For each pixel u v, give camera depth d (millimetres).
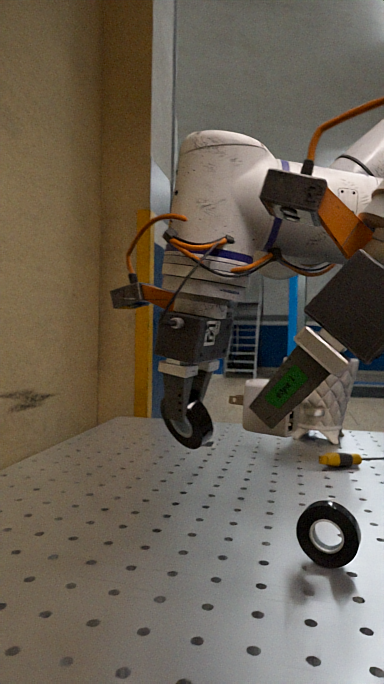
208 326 480
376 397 7749
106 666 366
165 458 984
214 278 461
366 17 4245
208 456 1006
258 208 457
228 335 545
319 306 269
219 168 449
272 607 449
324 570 522
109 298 1711
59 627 413
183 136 6853
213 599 461
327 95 5624
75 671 360
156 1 1704
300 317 10312
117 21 1697
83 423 1607
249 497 754
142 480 833
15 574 502
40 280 1308
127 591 473
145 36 1674
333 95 5622
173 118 1998
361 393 8274
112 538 595
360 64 4976
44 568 516
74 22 1484
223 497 752
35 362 1290
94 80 1644
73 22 1477
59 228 1411
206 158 451
